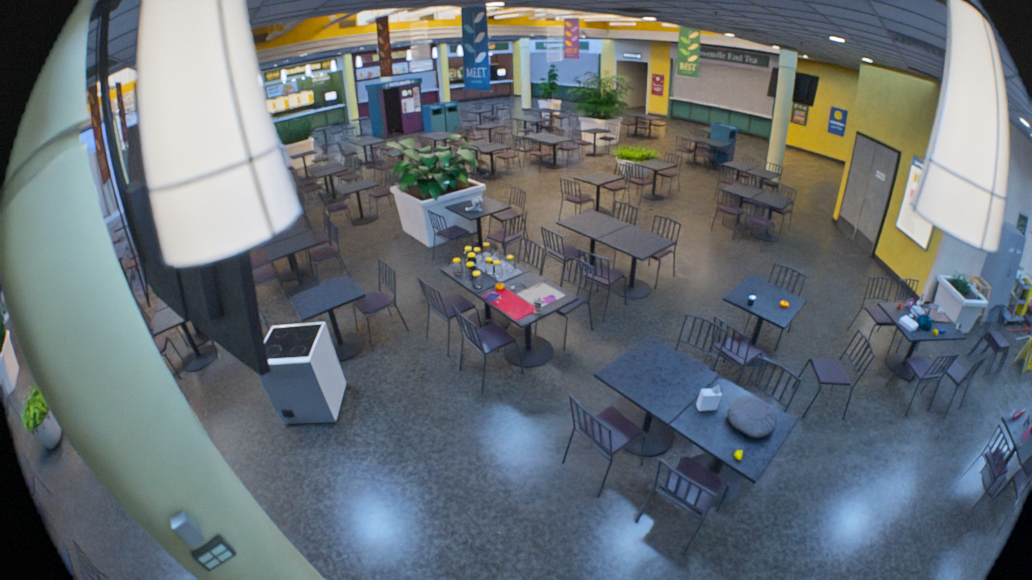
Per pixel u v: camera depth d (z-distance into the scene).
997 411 3.175
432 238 7.169
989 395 3.452
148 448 0.768
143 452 0.752
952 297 4.602
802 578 2.405
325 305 4.409
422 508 3.189
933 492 2.667
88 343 0.606
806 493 3.055
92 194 0.625
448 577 2.686
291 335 3.770
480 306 5.686
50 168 0.440
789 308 4.174
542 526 3.060
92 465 0.649
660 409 3.106
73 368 0.567
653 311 5.502
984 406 3.333
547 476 3.466
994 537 1.726
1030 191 3.676
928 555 2.133
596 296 5.836
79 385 0.584
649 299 5.745
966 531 2.098
